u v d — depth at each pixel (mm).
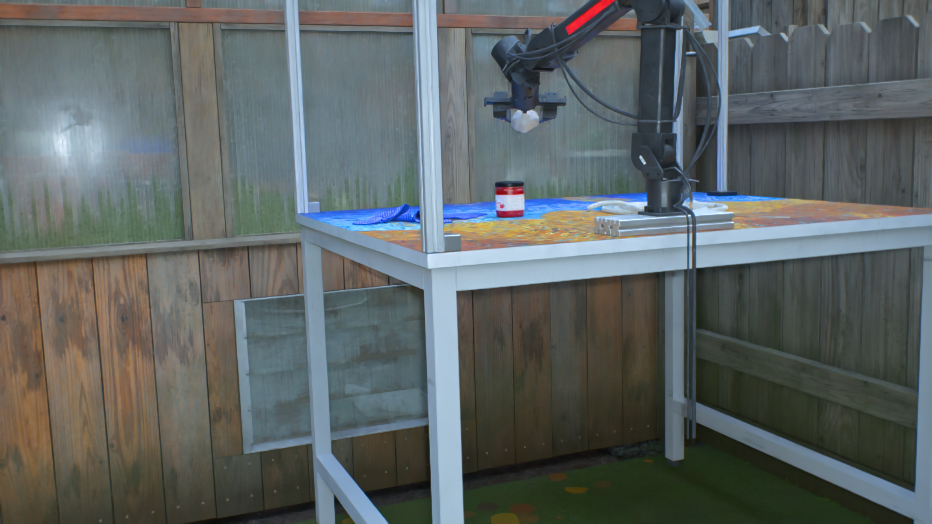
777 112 2630
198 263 2502
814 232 1776
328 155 2639
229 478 2600
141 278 2448
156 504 2529
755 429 2553
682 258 1678
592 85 2948
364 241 1814
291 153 2597
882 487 2118
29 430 2382
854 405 2451
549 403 2980
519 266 1555
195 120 2475
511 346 2904
